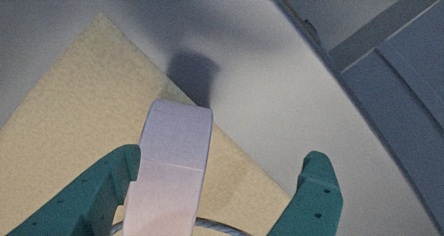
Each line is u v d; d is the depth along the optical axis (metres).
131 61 0.172
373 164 0.198
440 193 0.518
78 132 0.193
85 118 0.188
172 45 0.168
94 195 0.093
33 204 0.223
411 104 0.705
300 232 0.080
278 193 0.209
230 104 0.182
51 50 0.170
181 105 0.153
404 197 0.210
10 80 0.178
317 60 0.169
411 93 0.726
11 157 0.204
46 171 0.208
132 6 0.159
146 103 0.183
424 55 0.772
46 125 0.191
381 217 0.219
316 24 1.065
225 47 0.167
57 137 0.195
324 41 1.090
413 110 0.689
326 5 1.034
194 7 0.159
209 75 0.175
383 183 0.205
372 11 1.034
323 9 1.041
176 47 0.168
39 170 0.208
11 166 0.208
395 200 0.212
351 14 1.043
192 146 0.135
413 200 0.212
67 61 0.172
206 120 0.146
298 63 0.170
